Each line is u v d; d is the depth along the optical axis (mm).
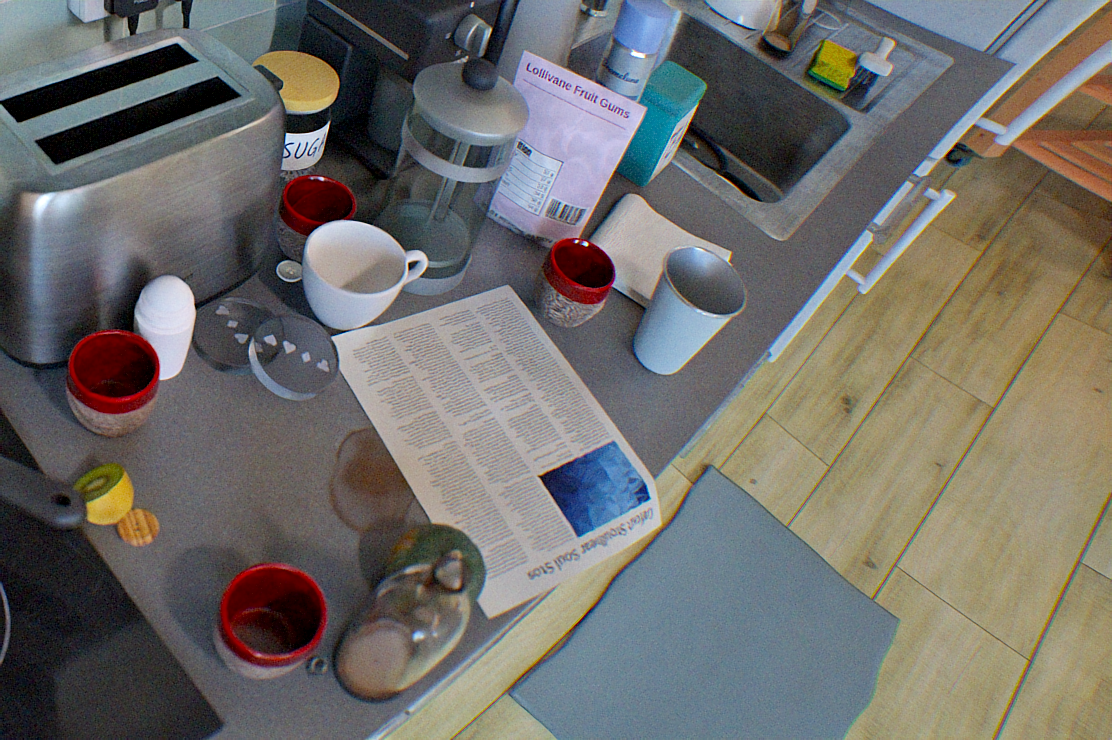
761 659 1268
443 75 710
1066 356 1791
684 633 1319
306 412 700
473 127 673
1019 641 1294
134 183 636
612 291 795
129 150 648
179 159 649
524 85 796
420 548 554
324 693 522
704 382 704
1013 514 1473
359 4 851
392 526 619
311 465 662
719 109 1233
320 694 522
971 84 1123
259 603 568
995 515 1471
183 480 654
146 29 898
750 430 1657
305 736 499
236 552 607
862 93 1097
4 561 595
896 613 1324
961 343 1820
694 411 681
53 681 527
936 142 999
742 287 657
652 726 1200
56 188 617
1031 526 1455
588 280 774
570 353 739
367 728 501
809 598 1346
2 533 612
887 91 1094
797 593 1355
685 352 679
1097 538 1443
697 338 662
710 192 909
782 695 1220
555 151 789
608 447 659
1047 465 1560
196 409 703
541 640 1350
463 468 653
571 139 776
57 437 682
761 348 730
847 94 1093
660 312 683
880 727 1187
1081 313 1903
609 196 902
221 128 670
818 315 1906
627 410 687
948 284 1981
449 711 1267
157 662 538
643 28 798
